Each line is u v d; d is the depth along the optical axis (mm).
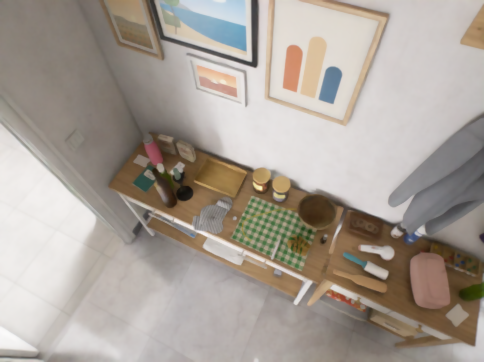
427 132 1099
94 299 2282
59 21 1305
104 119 1743
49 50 1310
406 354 2063
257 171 1683
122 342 2141
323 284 1658
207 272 2356
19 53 1204
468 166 976
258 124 1478
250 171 1836
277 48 1080
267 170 1685
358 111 1158
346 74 1043
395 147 1219
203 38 1189
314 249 1602
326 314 2194
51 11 1259
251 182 1800
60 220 2592
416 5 805
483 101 926
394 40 898
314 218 1677
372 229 1619
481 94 912
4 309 2264
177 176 1593
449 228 1475
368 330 2138
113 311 2239
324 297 2002
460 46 836
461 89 926
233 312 2215
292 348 2097
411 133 1133
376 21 868
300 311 2207
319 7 906
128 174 1847
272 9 965
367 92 1076
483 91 903
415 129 1111
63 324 2205
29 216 2616
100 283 2336
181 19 1163
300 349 2093
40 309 2258
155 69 1487
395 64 954
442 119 1033
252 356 2081
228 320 2191
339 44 969
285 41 1044
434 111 1022
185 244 2238
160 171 1623
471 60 851
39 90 1332
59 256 2444
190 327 2176
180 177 1616
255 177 1665
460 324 1417
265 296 2262
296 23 976
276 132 1467
